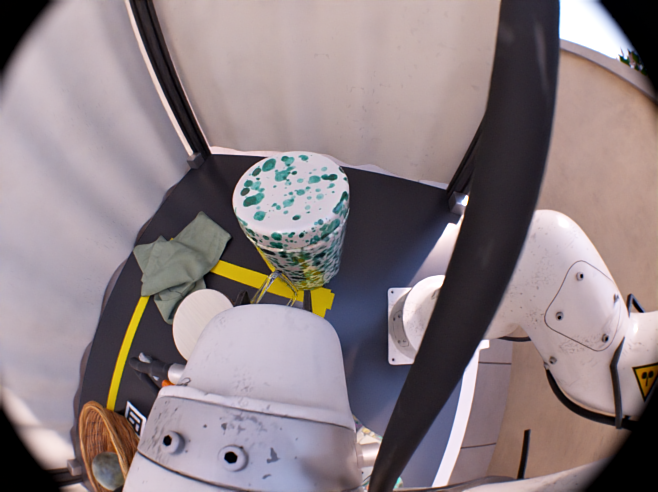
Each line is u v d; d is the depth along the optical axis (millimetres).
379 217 414
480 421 595
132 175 356
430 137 362
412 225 402
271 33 255
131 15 141
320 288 341
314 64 319
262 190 217
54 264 185
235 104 422
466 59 207
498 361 755
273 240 192
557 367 60
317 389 56
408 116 347
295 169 233
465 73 230
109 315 298
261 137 512
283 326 77
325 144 502
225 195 466
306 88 363
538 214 83
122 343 270
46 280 158
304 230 187
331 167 230
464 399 223
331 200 203
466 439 557
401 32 216
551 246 68
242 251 383
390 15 196
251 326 74
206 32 249
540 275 73
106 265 333
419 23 188
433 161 419
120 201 346
